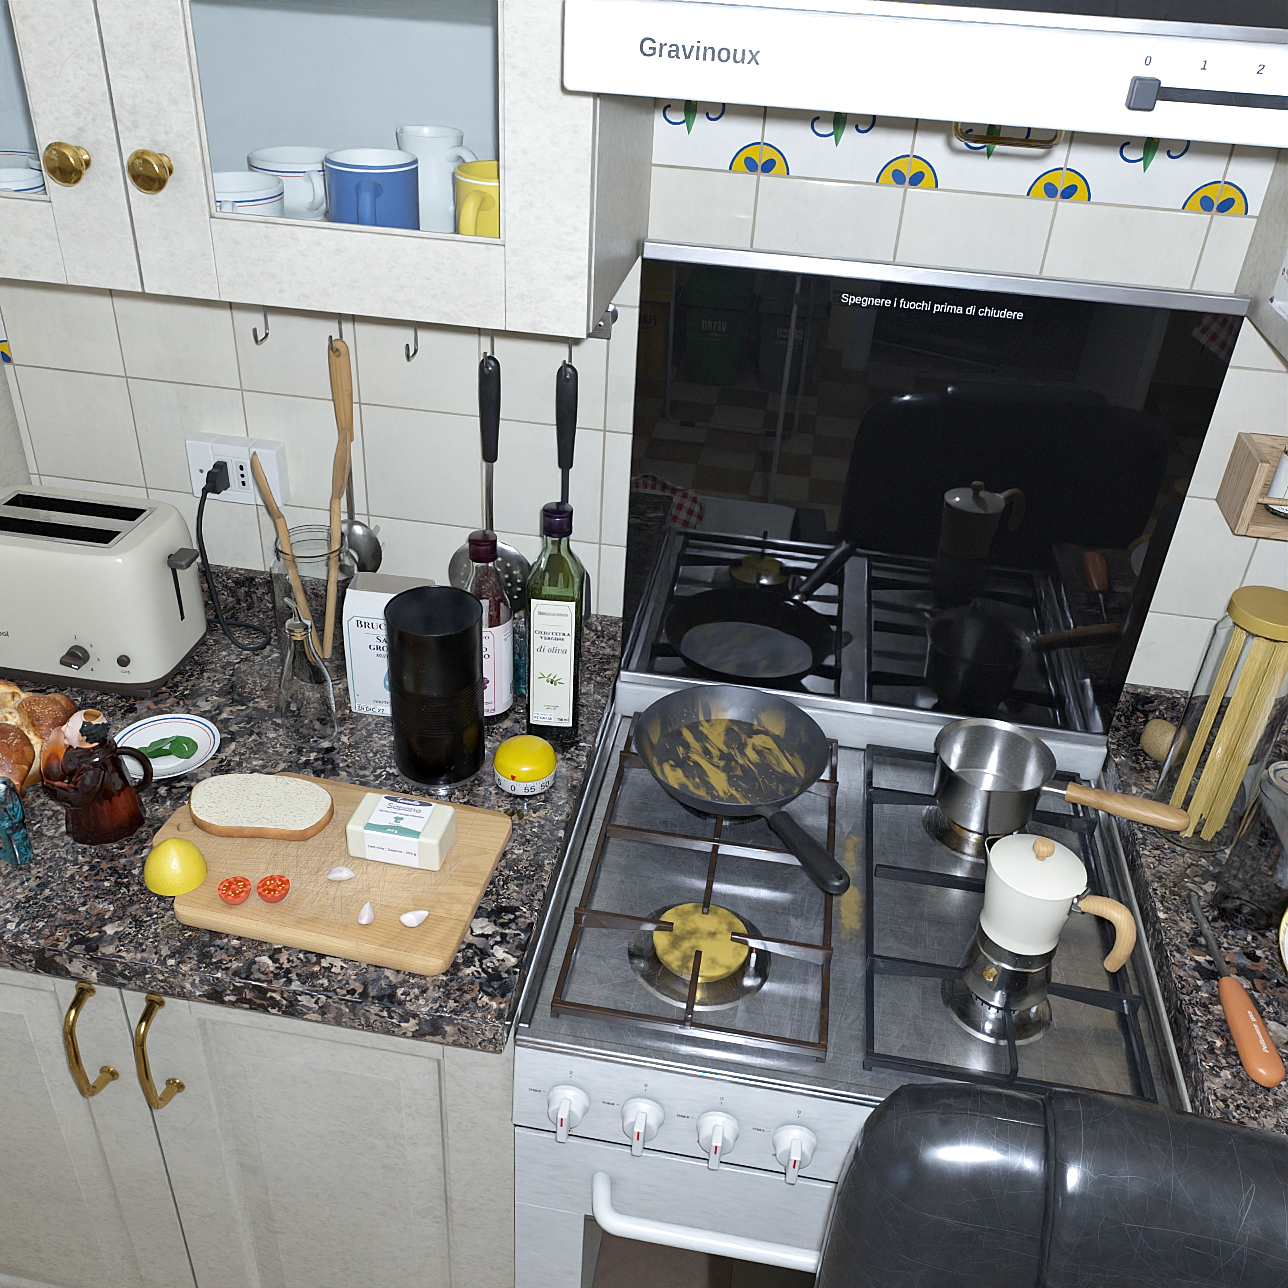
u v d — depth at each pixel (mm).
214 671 1481
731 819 1368
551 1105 1100
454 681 1244
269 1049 1194
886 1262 810
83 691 1432
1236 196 1174
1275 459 1297
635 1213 1191
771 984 1169
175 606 1422
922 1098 825
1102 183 1188
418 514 1513
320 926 1115
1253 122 741
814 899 1270
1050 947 1084
